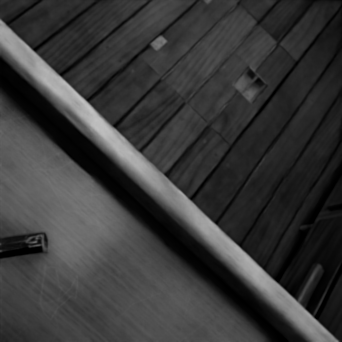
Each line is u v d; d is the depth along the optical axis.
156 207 0.233
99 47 1.249
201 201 1.250
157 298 0.243
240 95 1.405
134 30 1.310
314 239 1.151
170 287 0.247
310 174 1.436
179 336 0.242
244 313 0.261
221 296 0.258
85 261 0.232
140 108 1.250
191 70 1.355
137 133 1.226
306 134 1.474
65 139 0.245
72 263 0.229
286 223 1.347
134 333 0.233
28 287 0.218
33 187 0.232
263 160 1.374
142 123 1.240
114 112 1.215
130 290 0.238
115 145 0.223
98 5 1.283
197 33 1.402
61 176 0.239
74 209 0.237
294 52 1.553
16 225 0.223
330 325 0.843
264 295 0.236
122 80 1.250
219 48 1.421
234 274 0.235
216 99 1.363
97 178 0.247
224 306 0.257
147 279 0.243
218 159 1.309
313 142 1.477
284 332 0.253
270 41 1.521
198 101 1.335
